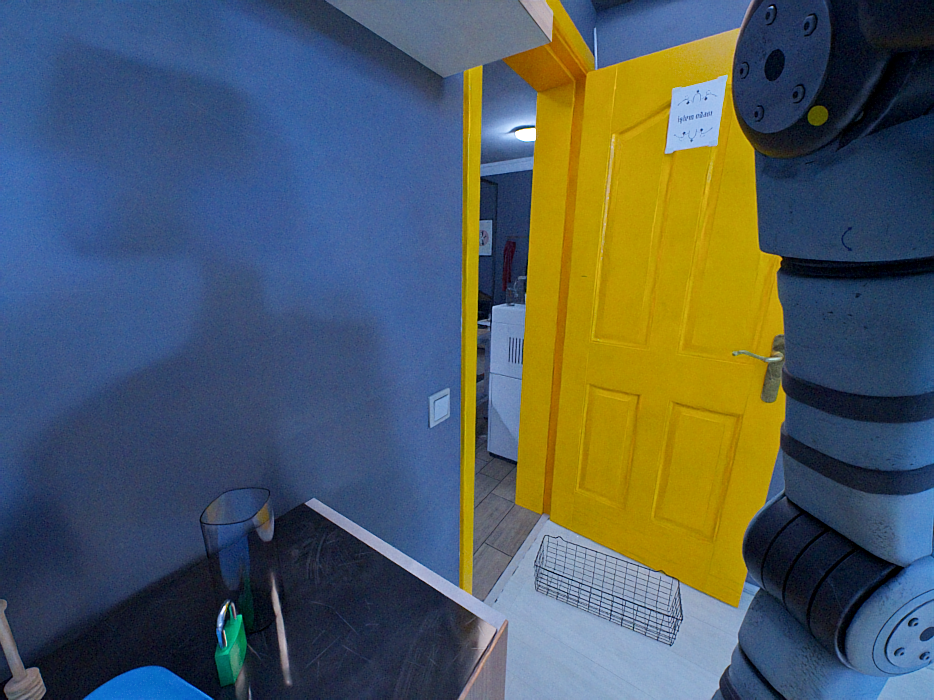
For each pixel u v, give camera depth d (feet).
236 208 1.557
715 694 1.030
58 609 1.285
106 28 1.171
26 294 1.117
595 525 5.705
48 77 1.090
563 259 5.324
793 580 0.817
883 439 0.638
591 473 5.577
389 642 1.251
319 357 2.008
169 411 1.468
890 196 0.498
